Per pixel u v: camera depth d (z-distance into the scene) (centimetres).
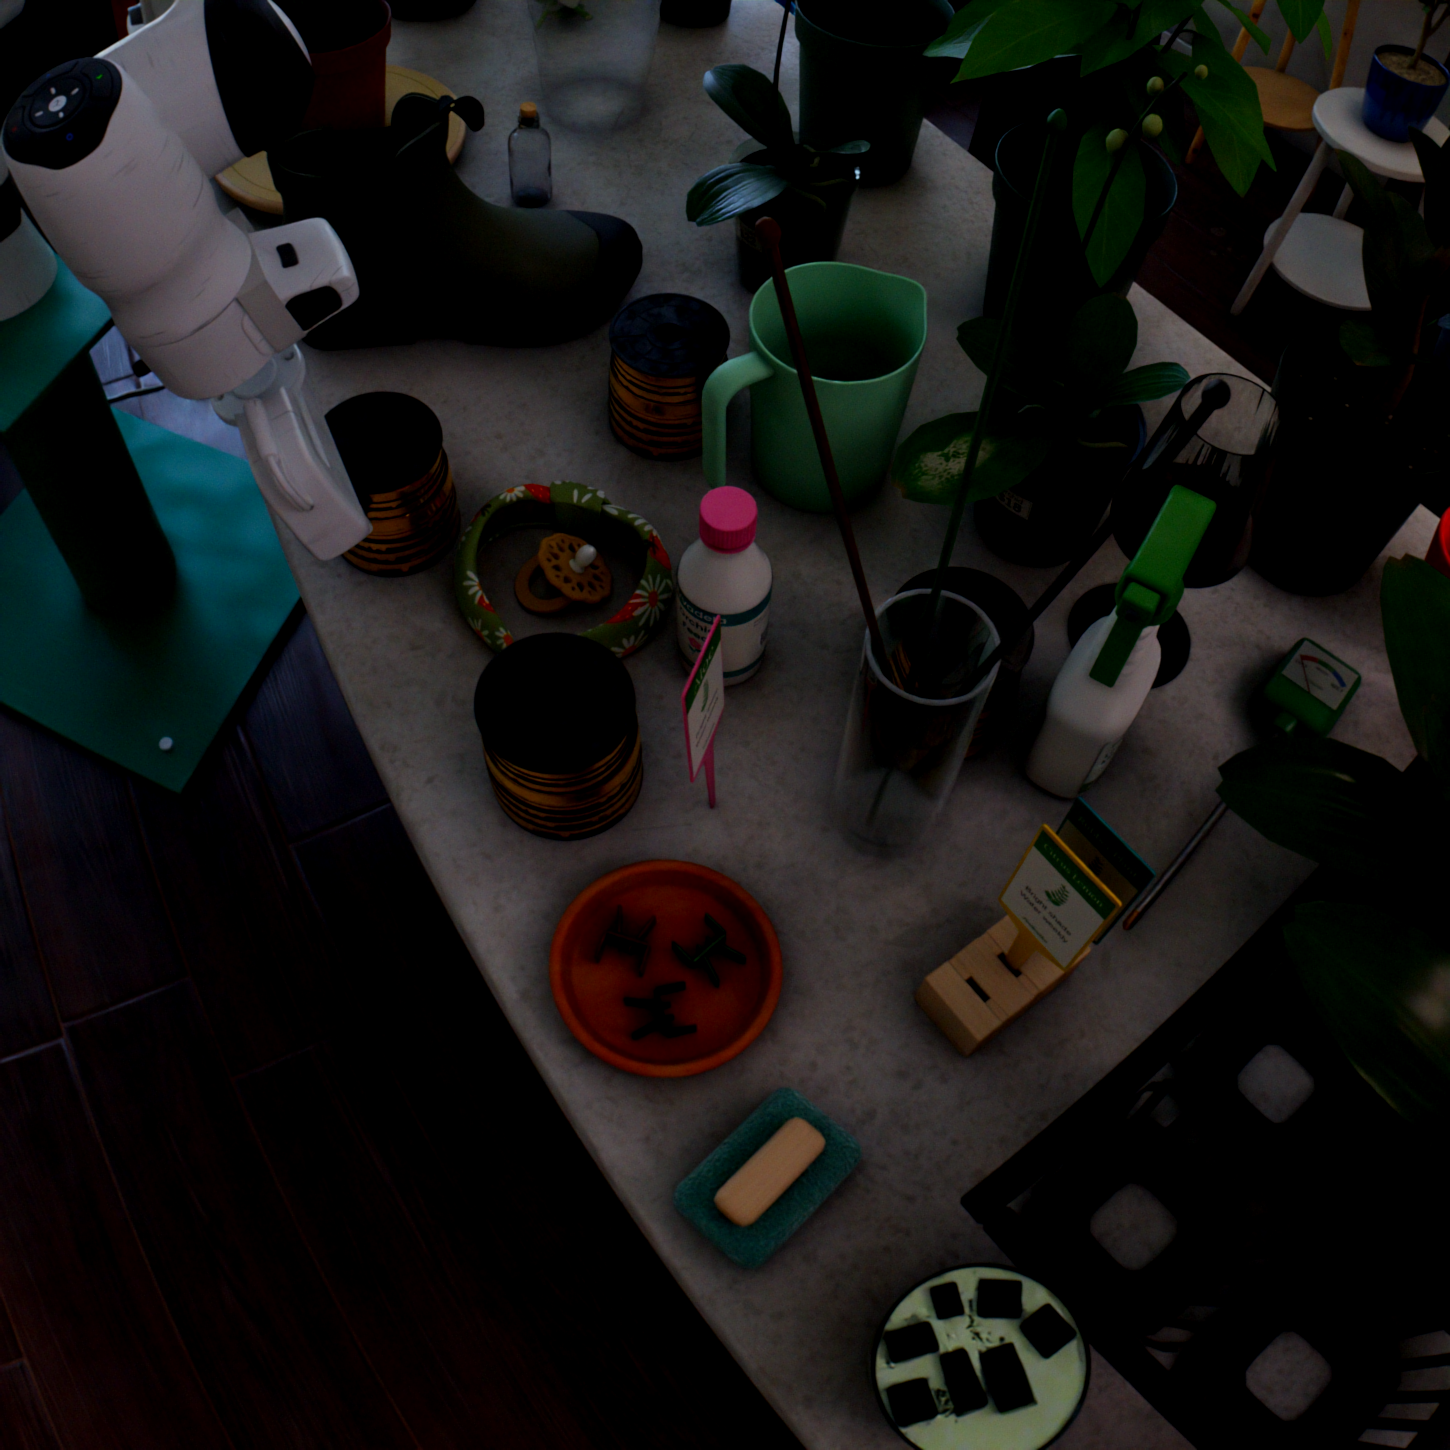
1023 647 62.2
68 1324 54.6
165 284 49.9
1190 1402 29.3
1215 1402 32.2
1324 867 53.3
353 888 104.8
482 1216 77.5
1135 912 54.6
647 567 68.5
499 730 52.3
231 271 53.5
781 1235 37.3
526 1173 82.5
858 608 72.6
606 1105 42.9
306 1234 71.0
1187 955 53.8
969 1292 32.4
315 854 107.0
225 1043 85.3
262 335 54.9
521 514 72.4
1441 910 47.7
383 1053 89.8
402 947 100.4
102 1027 81.9
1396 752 66.4
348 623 64.0
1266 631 74.6
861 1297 36.5
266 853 105.3
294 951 96.5
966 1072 47.1
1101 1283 37.5
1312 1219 40.5
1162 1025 45.3
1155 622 55.9
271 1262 67.4
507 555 71.2
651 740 61.7
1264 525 77.3
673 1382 66.8
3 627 117.0
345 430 67.1
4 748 104.7
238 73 56.8
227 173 95.0
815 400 41.5
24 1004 80.5
